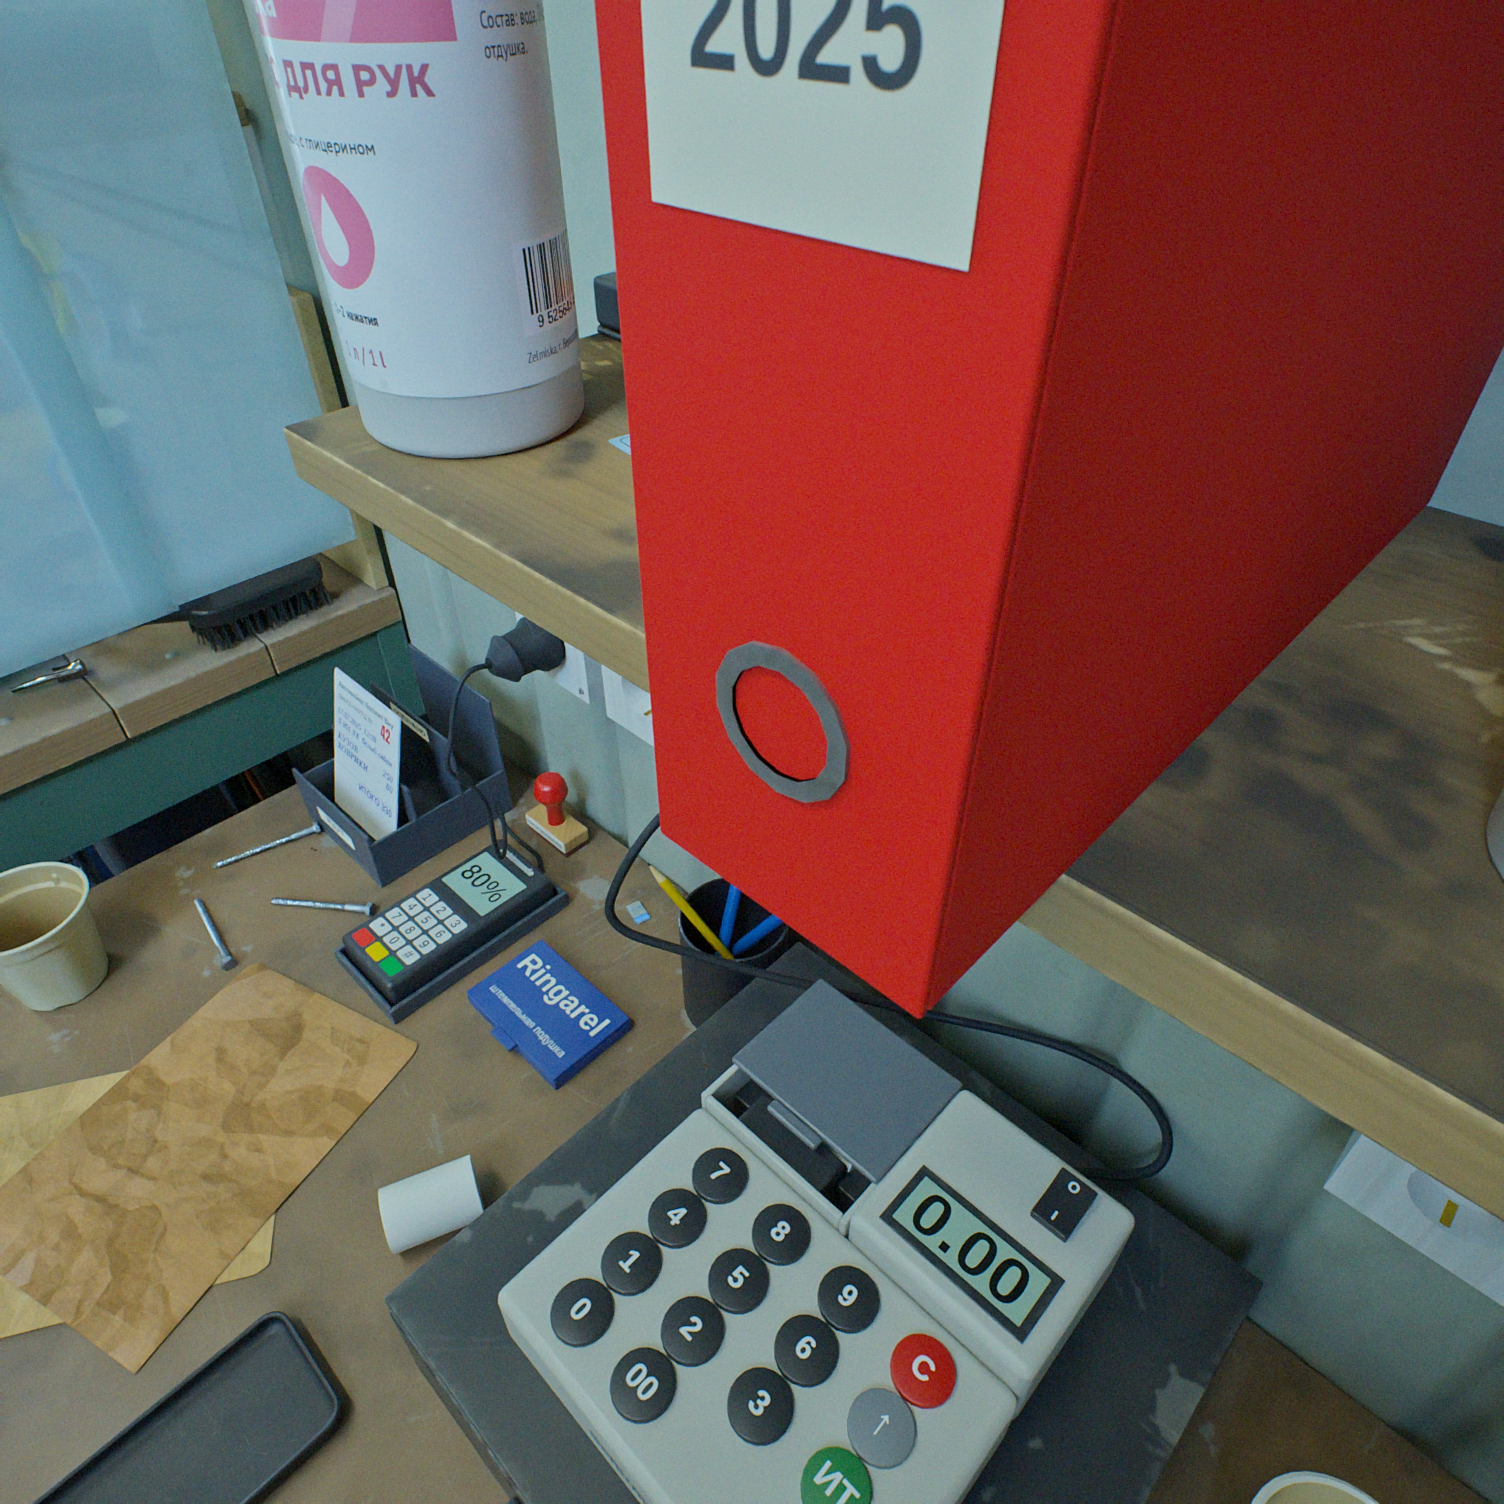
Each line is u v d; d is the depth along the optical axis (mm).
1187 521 165
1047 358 108
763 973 619
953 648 134
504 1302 488
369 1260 636
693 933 767
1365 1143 427
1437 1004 184
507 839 851
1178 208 114
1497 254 242
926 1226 495
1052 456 119
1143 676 187
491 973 807
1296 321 160
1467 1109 170
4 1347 600
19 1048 757
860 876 173
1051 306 103
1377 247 173
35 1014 780
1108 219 104
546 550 317
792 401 133
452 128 305
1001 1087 684
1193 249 121
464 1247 551
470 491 350
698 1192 524
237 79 775
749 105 117
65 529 1118
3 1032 768
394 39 288
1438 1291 503
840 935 186
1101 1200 507
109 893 876
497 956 820
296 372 903
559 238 351
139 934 840
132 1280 626
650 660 188
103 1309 613
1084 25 89
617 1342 473
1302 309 159
